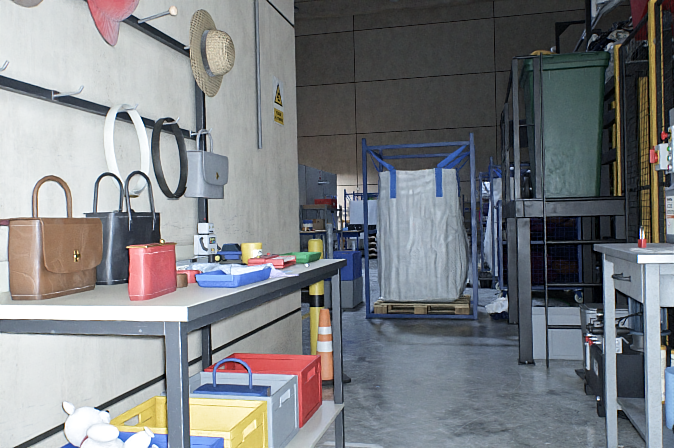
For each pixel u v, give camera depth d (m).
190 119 2.790
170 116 2.612
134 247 1.388
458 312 6.407
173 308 1.268
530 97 4.492
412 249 6.386
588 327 3.286
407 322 6.174
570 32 22.341
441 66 23.386
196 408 2.046
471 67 23.139
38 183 1.498
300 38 24.608
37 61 1.834
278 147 3.987
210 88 2.648
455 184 6.449
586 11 7.186
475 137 23.144
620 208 4.151
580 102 4.392
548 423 3.069
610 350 2.653
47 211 1.863
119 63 2.251
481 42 23.045
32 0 1.619
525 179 4.970
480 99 23.083
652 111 3.567
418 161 23.632
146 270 1.390
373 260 15.789
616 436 2.653
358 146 24.146
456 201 6.478
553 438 2.860
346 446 2.822
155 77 2.498
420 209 6.411
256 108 3.612
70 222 1.532
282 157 4.063
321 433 2.336
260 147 3.607
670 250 1.973
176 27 2.680
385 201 6.558
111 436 1.559
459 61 23.235
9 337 1.704
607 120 5.249
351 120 24.193
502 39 22.874
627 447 2.729
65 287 1.518
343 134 24.284
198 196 2.570
